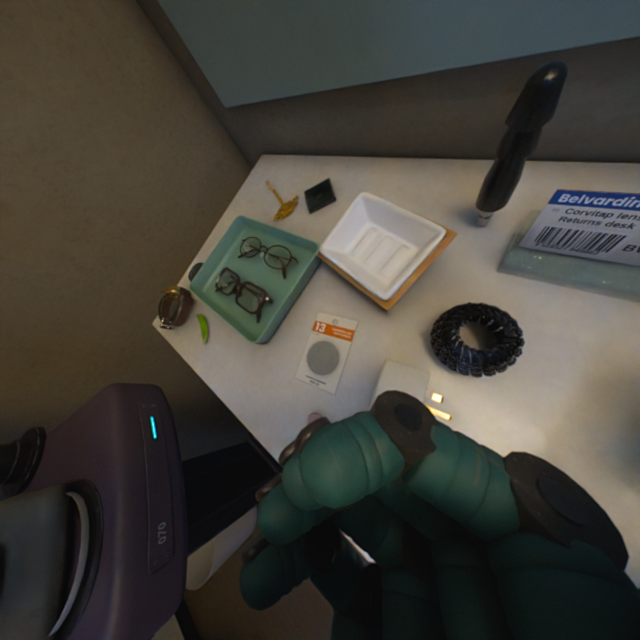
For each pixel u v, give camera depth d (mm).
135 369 543
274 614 940
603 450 156
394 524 57
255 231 392
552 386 177
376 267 248
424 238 212
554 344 184
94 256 400
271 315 317
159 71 368
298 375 272
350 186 339
